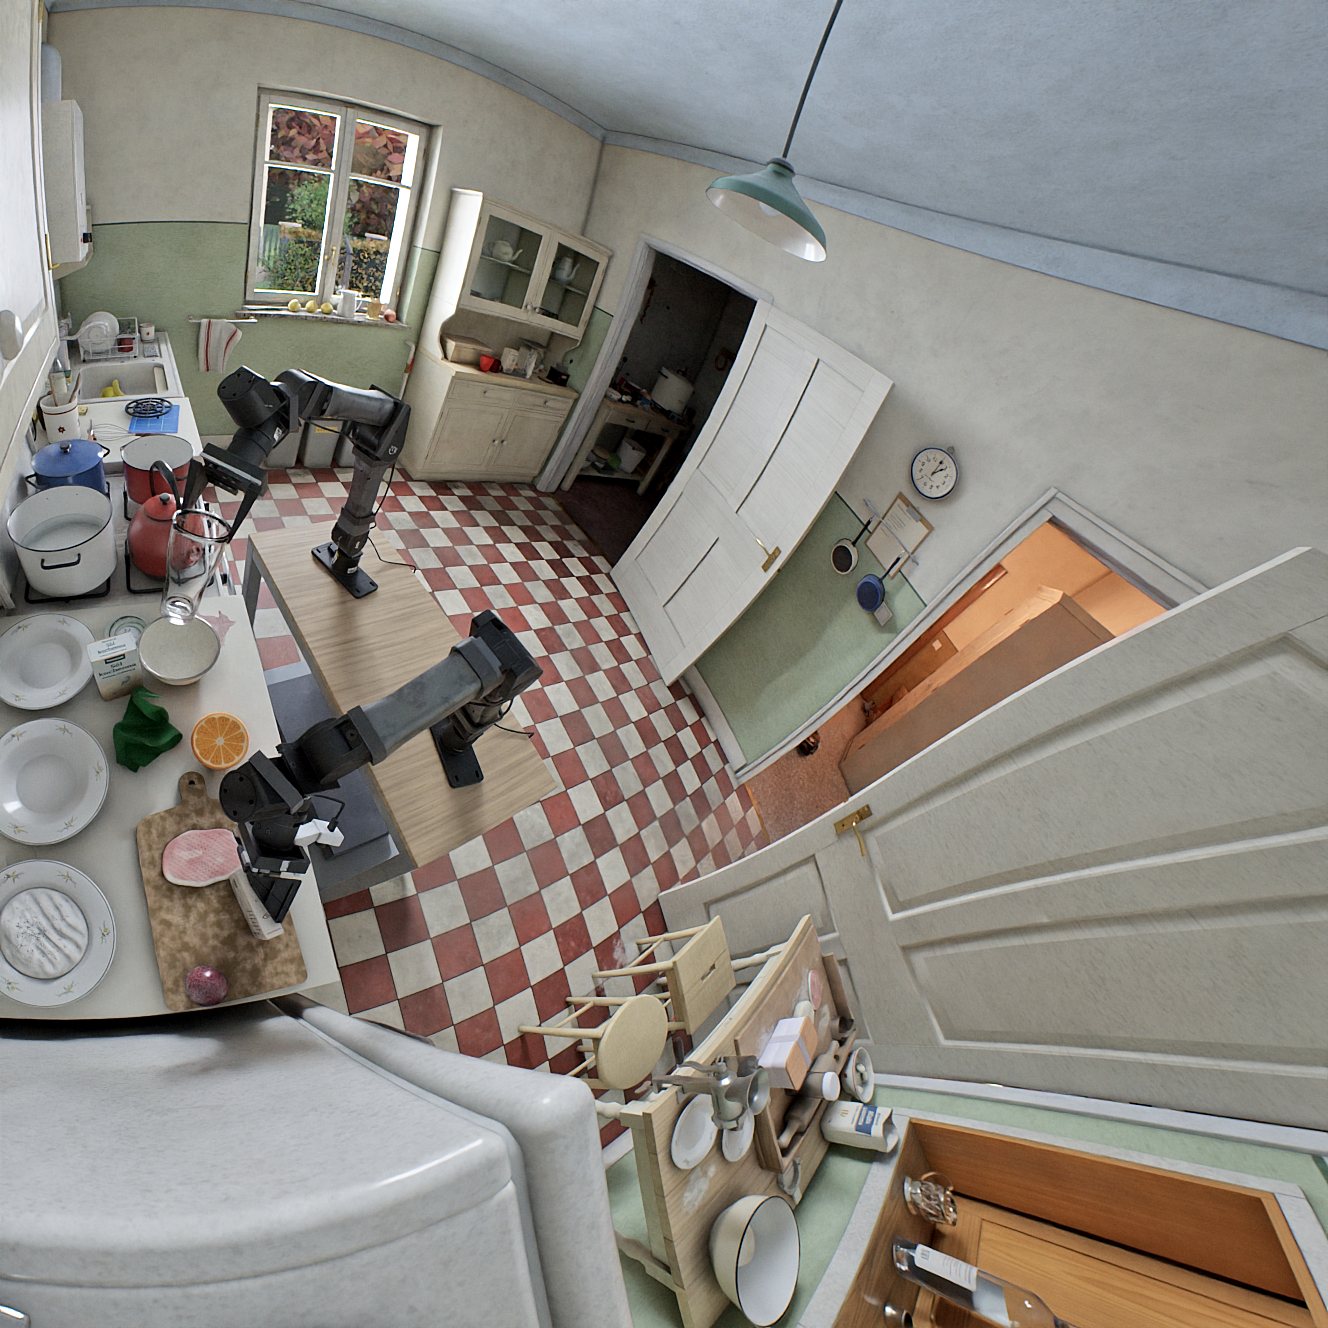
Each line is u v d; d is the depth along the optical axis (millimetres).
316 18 1033
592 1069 741
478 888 1323
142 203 1845
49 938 543
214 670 917
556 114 1294
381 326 2558
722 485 1507
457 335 2518
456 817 716
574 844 1393
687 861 1236
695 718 1747
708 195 372
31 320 404
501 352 2709
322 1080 236
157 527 1012
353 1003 1089
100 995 518
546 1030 826
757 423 1185
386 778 769
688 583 1794
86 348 2071
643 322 2466
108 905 583
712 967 618
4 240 283
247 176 1795
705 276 1977
